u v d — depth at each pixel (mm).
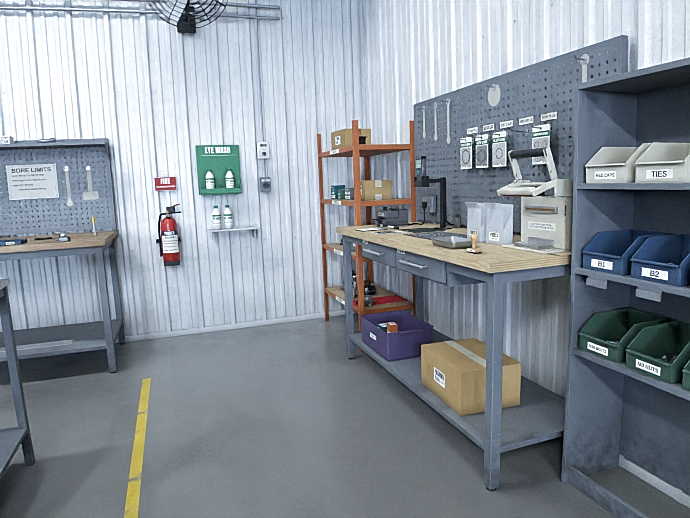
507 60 2438
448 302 3228
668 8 1622
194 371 3247
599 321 1798
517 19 2363
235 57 3933
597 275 1659
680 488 1701
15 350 2073
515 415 2096
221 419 2555
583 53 1940
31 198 3540
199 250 4042
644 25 1703
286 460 2149
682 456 1689
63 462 2161
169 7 3326
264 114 4068
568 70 2025
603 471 1948
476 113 2674
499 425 1830
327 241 4387
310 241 4333
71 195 3631
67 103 3586
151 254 3917
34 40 3450
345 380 3015
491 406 1809
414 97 3424
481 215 2306
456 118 2865
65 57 3540
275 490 1933
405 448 2211
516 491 1858
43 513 1801
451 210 3008
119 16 3615
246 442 2314
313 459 2150
